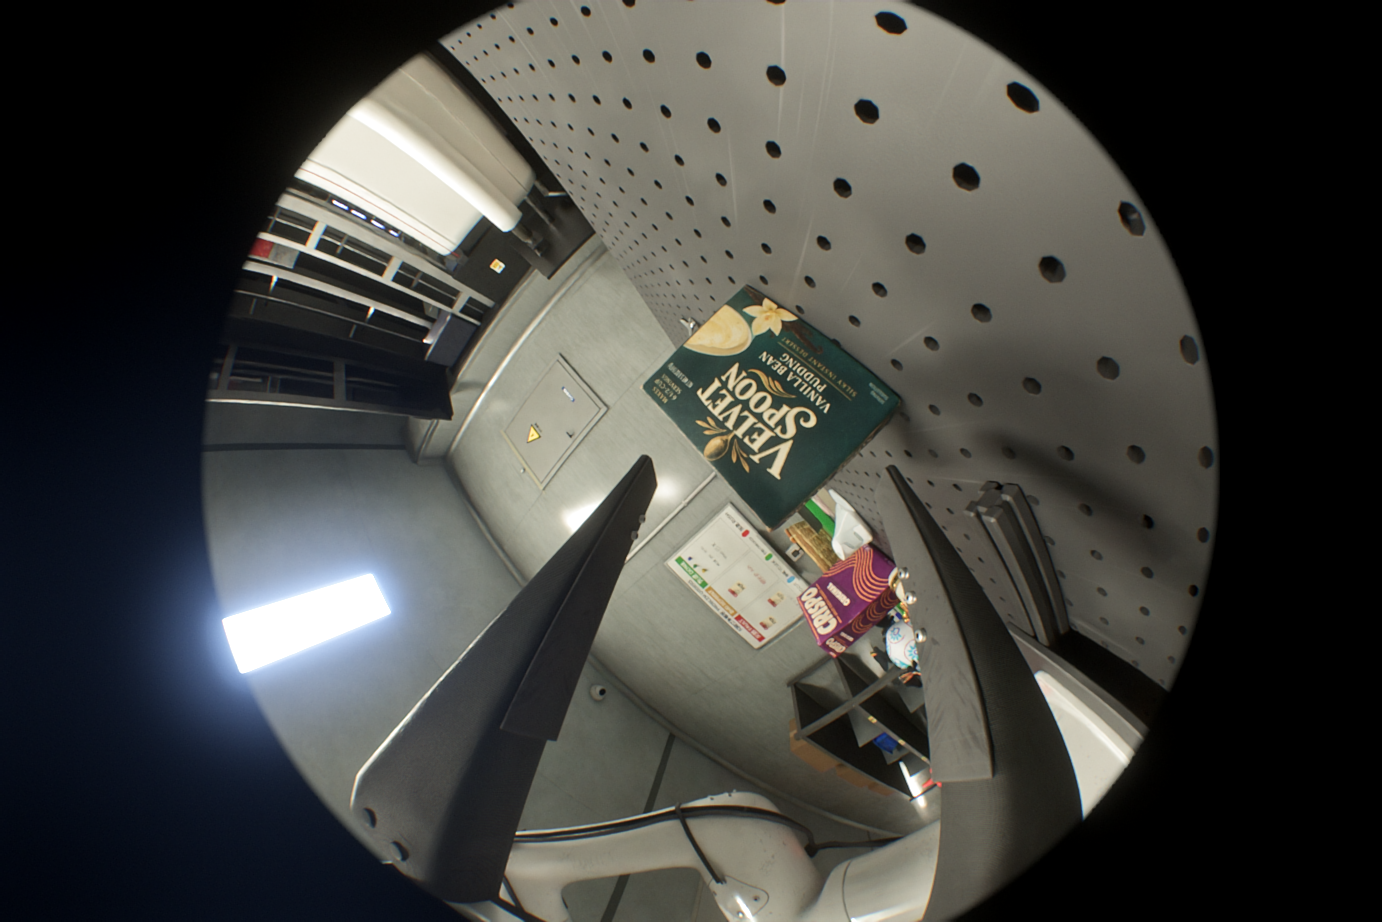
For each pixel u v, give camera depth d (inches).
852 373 4.75
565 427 72.70
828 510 23.91
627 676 74.84
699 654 71.15
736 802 5.04
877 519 13.52
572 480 73.86
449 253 38.70
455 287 46.94
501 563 76.50
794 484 4.88
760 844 3.65
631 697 74.27
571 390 72.05
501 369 76.13
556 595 2.05
